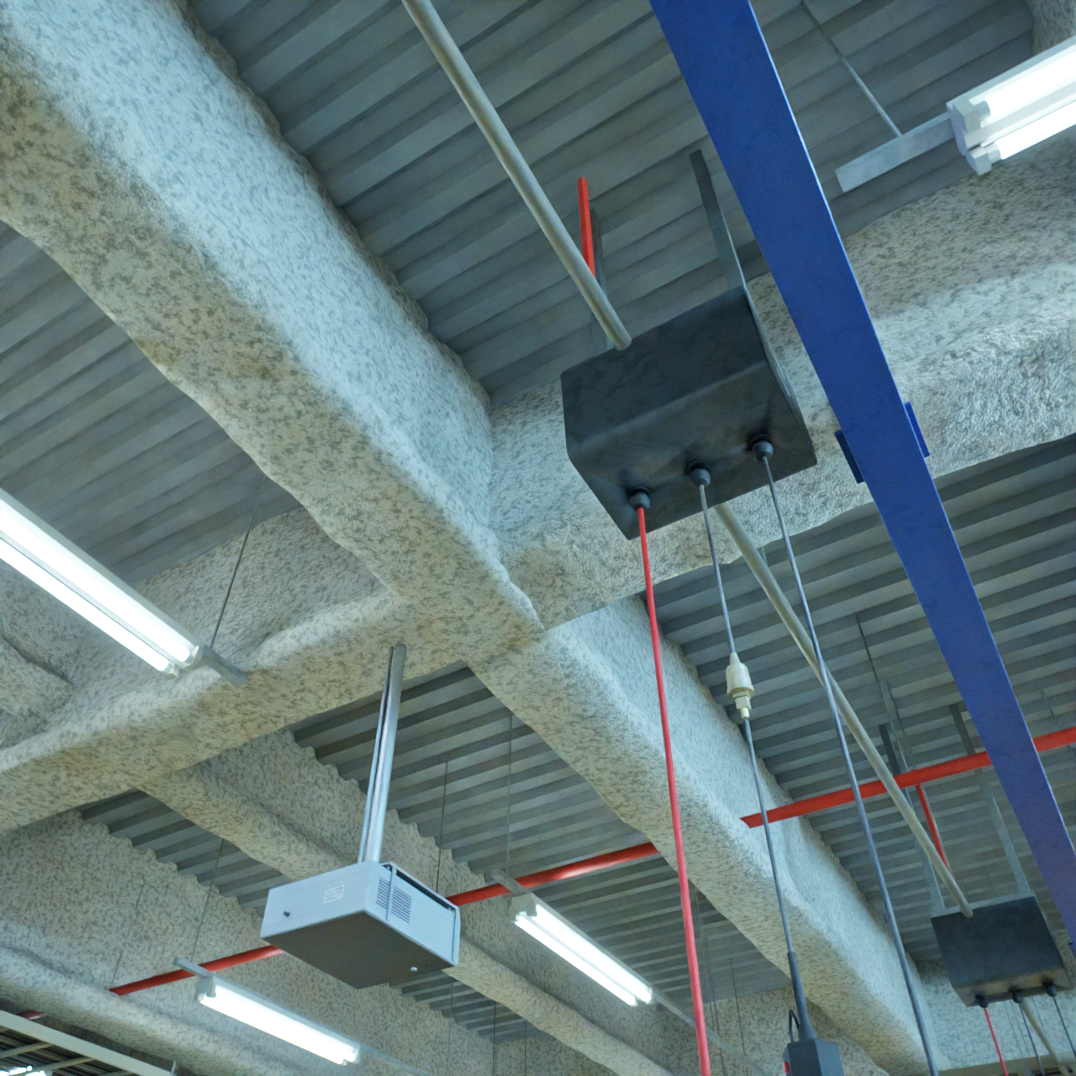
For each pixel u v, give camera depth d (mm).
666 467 1965
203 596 3897
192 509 3981
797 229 1571
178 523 4039
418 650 3051
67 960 5425
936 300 2660
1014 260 2609
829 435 2420
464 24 2656
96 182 1951
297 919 2248
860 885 6459
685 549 2732
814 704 5000
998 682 2447
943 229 2850
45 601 4140
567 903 6665
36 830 5548
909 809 3462
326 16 2643
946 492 3928
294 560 3654
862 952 5828
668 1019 8111
